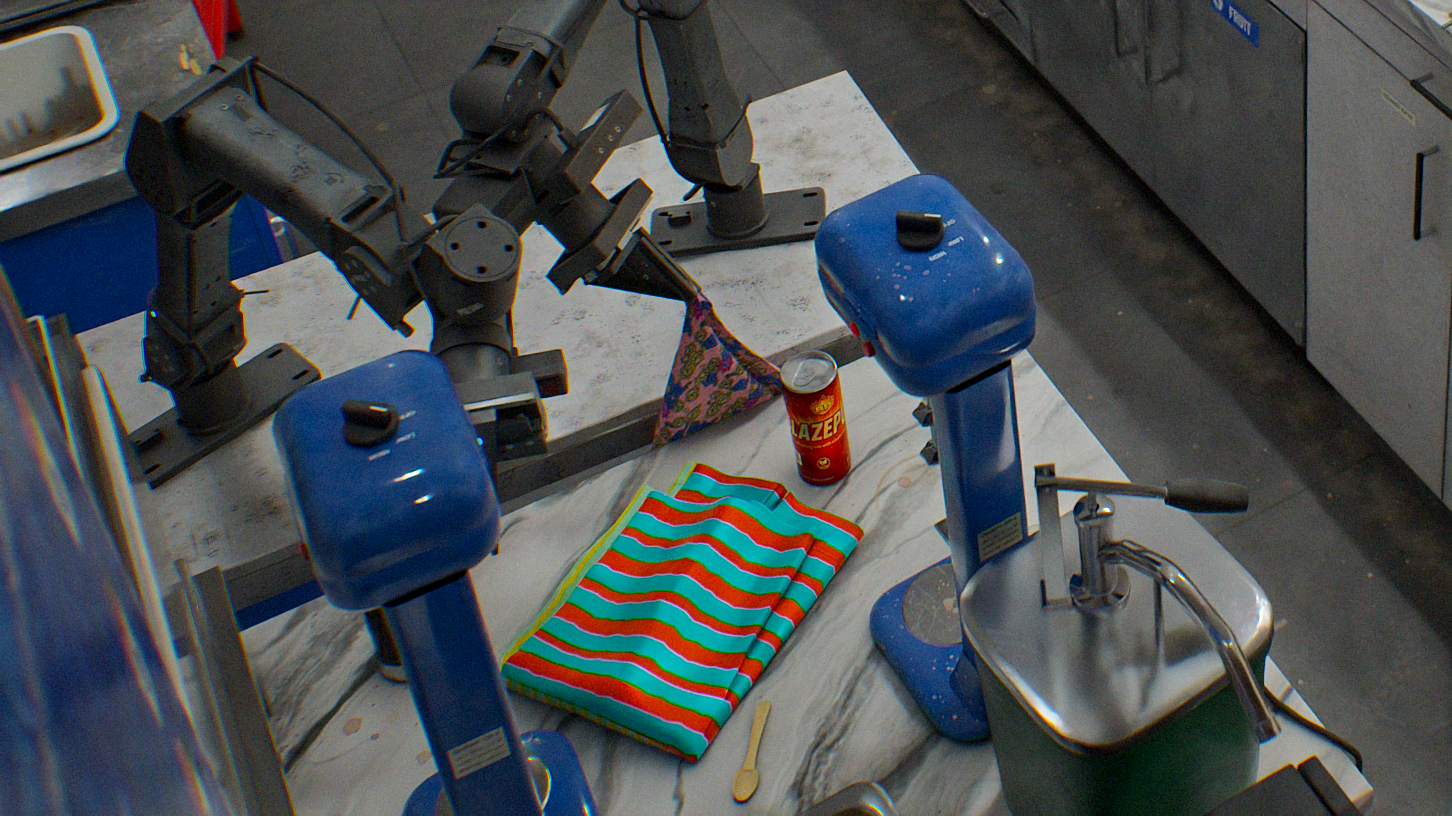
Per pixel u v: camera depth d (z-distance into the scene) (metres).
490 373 1.658
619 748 1.798
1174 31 3.327
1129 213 3.782
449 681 1.509
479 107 1.835
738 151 2.204
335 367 2.140
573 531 1.994
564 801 1.733
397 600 1.501
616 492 2.031
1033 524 1.977
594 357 2.136
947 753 1.780
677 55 2.104
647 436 2.106
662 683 1.814
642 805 1.753
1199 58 3.278
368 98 4.151
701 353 2.007
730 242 2.254
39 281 2.517
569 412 2.075
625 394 2.092
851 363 2.159
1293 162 3.110
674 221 2.280
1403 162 2.826
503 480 2.044
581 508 2.017
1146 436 3.344
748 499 1.982
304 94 1.763
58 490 0.943
